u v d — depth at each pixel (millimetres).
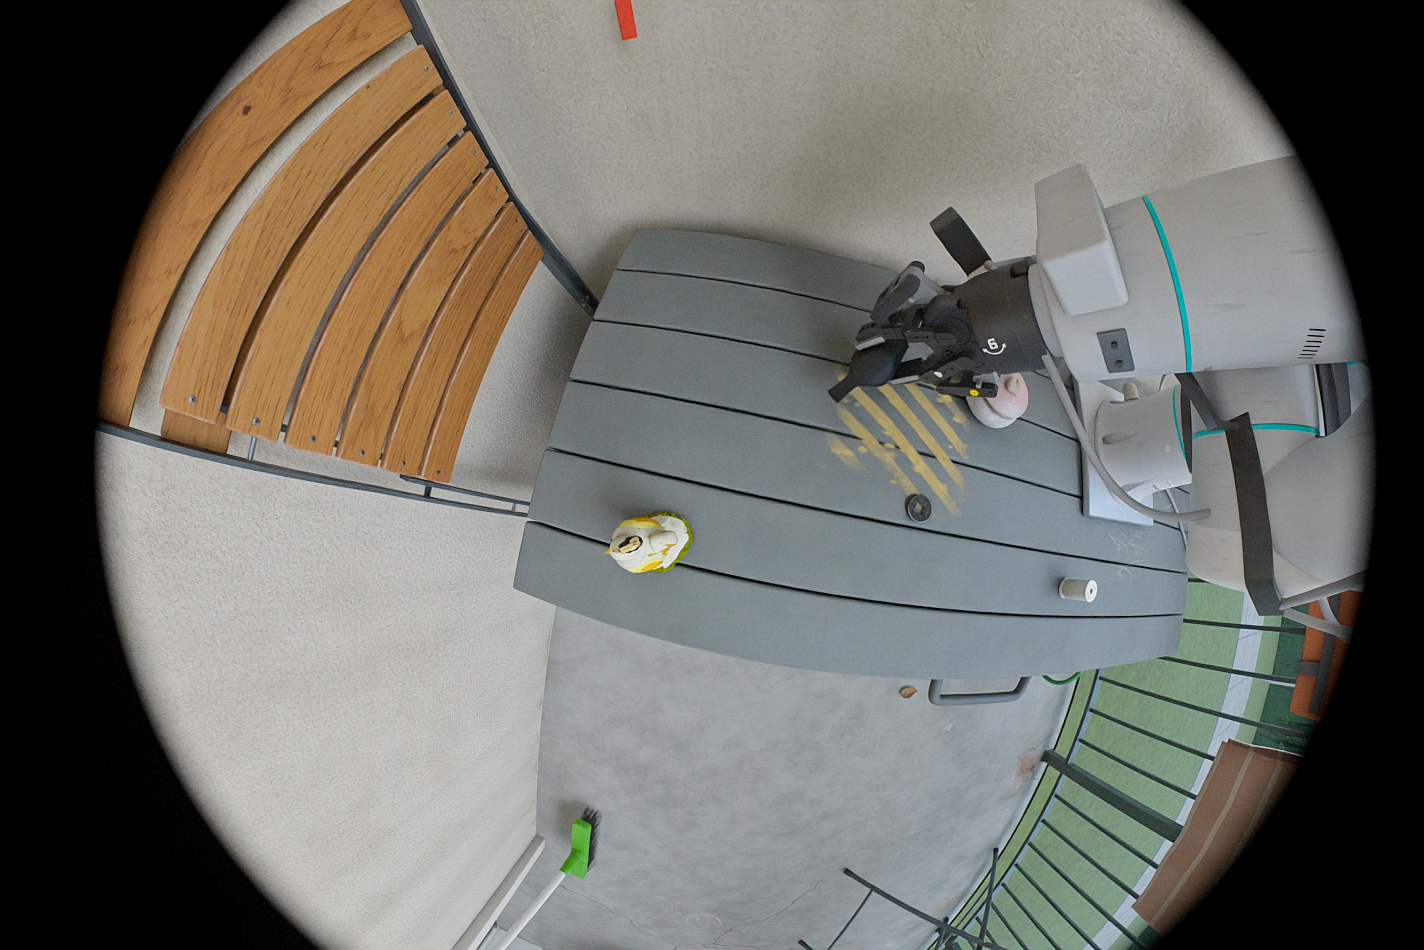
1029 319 145
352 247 147
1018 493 312
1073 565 293
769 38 164
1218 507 76
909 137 231
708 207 395
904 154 252
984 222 293
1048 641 277
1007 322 159
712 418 328
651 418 329
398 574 312
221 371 64
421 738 309
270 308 93
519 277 388
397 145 136
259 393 101
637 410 330
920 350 344
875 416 329
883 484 315
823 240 413
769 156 301
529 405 569
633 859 622
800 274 363
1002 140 188
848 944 485
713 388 334
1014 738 688
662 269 365
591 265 554
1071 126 133
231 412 78
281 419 125
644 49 180
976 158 221
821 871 610
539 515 310
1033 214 249
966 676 275
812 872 610
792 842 645
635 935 510
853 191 322
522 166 325
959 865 570
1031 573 294
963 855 583
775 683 761
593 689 753
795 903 571
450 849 278
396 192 163
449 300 285
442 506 392
